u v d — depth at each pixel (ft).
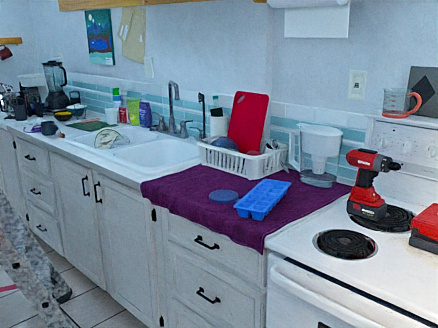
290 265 4.097
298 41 5.917
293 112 6.223
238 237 4.552
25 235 7.526
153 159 7.688
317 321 4.005
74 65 10.917
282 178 5.870
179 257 5.752
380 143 5.031
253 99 6.480
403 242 4.173
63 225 8.585
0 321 7.701
